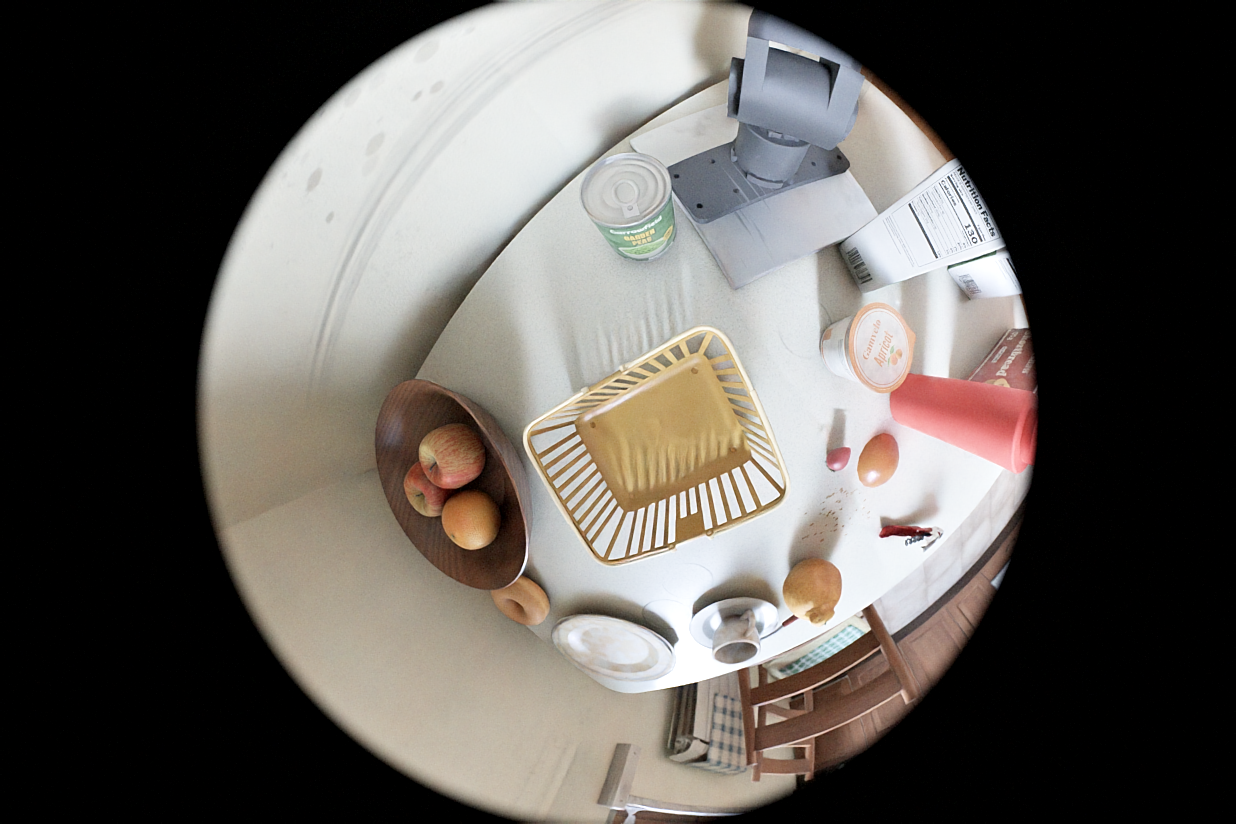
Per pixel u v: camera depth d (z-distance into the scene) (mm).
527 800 157
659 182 154
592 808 185
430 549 313
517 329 285
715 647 234
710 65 161
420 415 314
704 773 374
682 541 194
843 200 166
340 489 387
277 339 131
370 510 426
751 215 198
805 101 67
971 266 103
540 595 329
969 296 132
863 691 200
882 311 137
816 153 154
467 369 312
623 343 260
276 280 98
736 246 208
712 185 192
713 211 198
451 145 141
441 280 279
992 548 524
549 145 206
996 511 547
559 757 289
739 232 205
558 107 164
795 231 190
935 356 170
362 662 212
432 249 230
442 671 315
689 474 262
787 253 197
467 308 298
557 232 255
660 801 226
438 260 249
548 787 206
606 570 312
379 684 205
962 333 149
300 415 214
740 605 264
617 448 276
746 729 289
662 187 154
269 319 111
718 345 238
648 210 160
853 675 812
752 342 230
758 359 231
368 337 248
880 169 144
